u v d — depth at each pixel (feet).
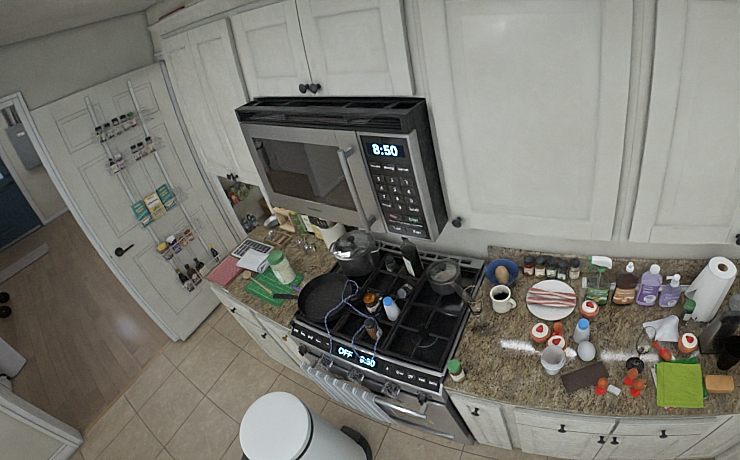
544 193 2.780
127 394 3.103
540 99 2.430
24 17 1.426
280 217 5.383
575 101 2.380
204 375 4.323
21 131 5.977
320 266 4.589
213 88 3.250
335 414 4.399
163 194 4.951
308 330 3.486
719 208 2.499
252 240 4.957
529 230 2.993
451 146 2.767
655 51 2.103
